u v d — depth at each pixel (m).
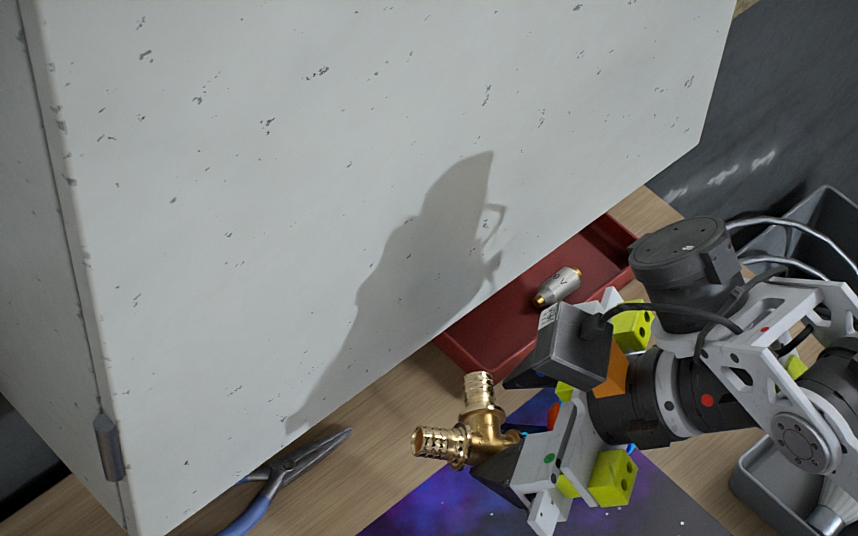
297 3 0.855
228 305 1.000
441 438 1.124
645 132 1.277
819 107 2.122
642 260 1.011
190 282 0.954
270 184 0.947
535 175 1.188
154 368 0.986
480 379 1.164
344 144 0.976
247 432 1.126
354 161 0.997
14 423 1.280
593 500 1.067
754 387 0.967
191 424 1.063
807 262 2.370
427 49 0.974
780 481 1.369
